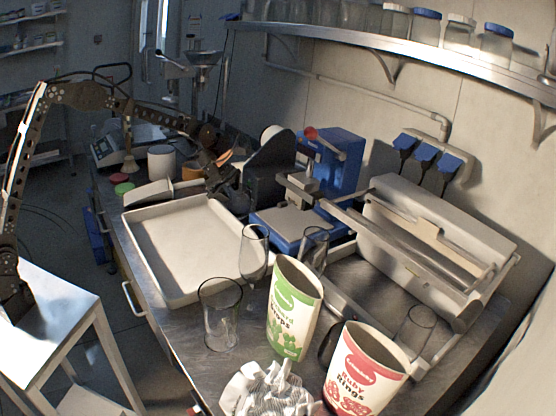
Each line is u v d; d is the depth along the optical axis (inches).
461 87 30.93
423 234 28.25
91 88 22.88
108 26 123.78
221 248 36.59
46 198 106.72
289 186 37.68
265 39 54.78
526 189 27.49
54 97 20.51
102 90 24.78
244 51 62.32
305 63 49.80
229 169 40.80
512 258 22.74
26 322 23.13
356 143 36.37
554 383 4.81
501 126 28.31
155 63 108.22
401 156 36.58
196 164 51.70
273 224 38.58
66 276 75.64
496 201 30.85
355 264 35.28
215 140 38.26
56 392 47.79
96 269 80.03
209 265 33.96
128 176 48.16
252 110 64.97
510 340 26.92
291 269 25.06
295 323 22.78
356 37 28.13
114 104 27.55
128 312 69.83
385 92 39.60
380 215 32.84
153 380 56.08
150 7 104.25
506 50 25.02
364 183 46.56
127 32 130.99
